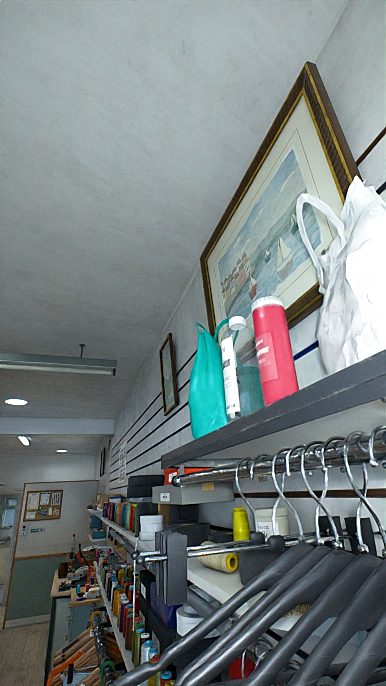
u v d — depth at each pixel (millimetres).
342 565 321
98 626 1809
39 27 759
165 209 1262
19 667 4094
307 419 339
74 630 3255
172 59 827
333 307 472
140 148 1036
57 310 1897
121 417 3949
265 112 955
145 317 2025
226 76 867
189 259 1541
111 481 4470
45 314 1931
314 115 732
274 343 508
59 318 1982
